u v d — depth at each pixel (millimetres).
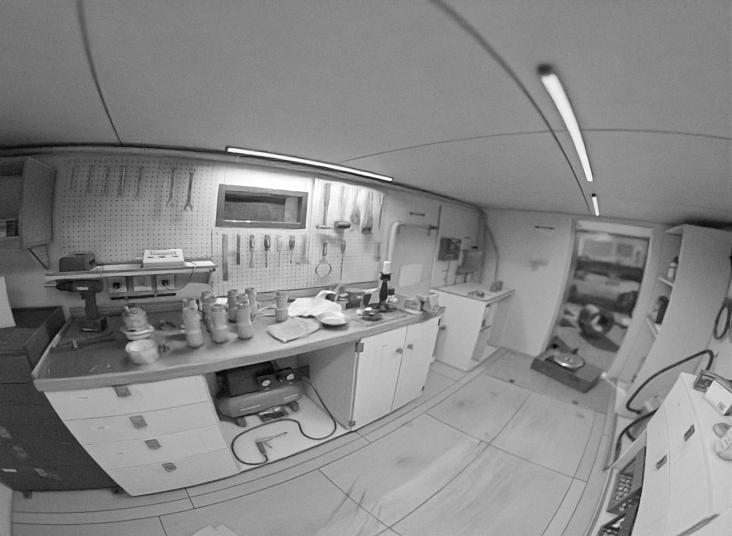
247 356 784
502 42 261
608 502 458
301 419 1316
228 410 1098
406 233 2057
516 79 374
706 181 443
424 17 234
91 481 393
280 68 401
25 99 189
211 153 996
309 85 486
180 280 1086
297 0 197
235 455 915
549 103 424
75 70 202
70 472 339
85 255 682
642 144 443
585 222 6918
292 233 1420
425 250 2263
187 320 743
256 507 671
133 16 138
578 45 205
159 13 156
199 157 995
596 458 852
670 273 1290
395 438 1293
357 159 1209
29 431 277
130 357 580
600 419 1213
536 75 332
